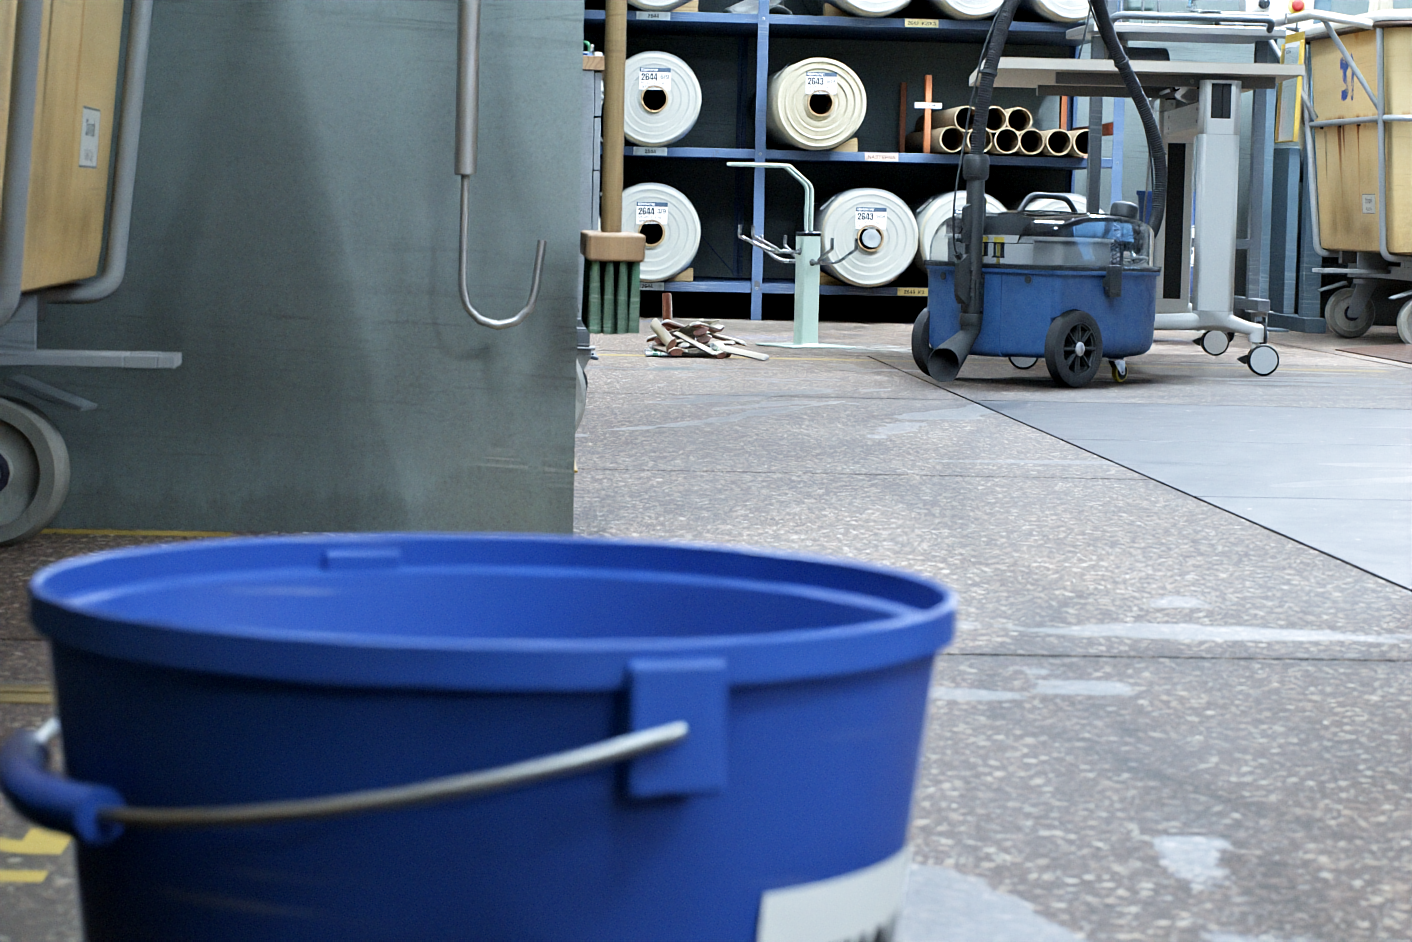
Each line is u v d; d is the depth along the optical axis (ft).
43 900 5.679
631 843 2.879
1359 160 32.496
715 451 16.399
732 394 21.359
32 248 9.399
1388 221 31.544
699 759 2.848
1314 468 16.227
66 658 3.068
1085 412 20.341
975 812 6.731
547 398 12.013
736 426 18.285
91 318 11.887
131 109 11.160
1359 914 5.822
